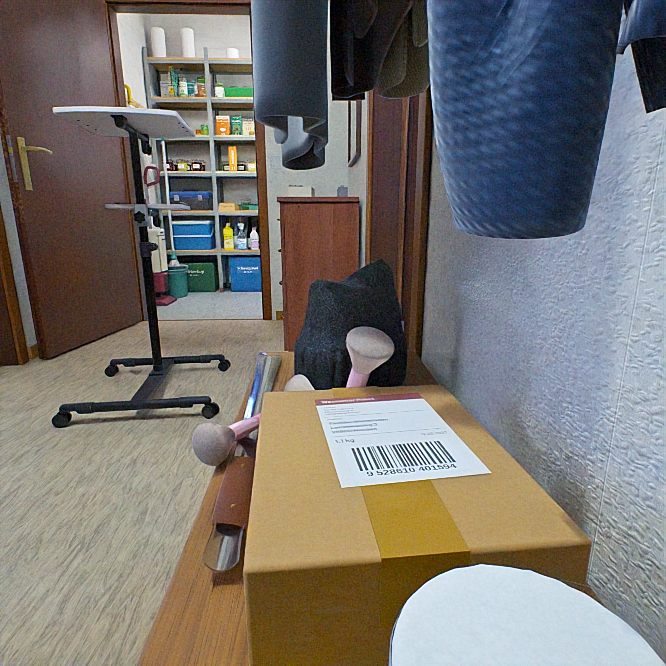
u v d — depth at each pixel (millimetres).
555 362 425
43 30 2238
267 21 378
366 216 1820
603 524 356
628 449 326
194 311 3583
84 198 2570
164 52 4048
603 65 171
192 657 284
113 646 775
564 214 194
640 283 312
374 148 1723
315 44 385
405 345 734
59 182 2375
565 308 406
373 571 232
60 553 992
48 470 1320
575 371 392
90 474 1298
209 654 286
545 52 171
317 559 230
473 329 645
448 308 765
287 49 379
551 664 84
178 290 4153
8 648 772
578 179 189
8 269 2186
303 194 2092
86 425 1607
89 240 2622
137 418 1662
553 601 98
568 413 404
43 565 957
